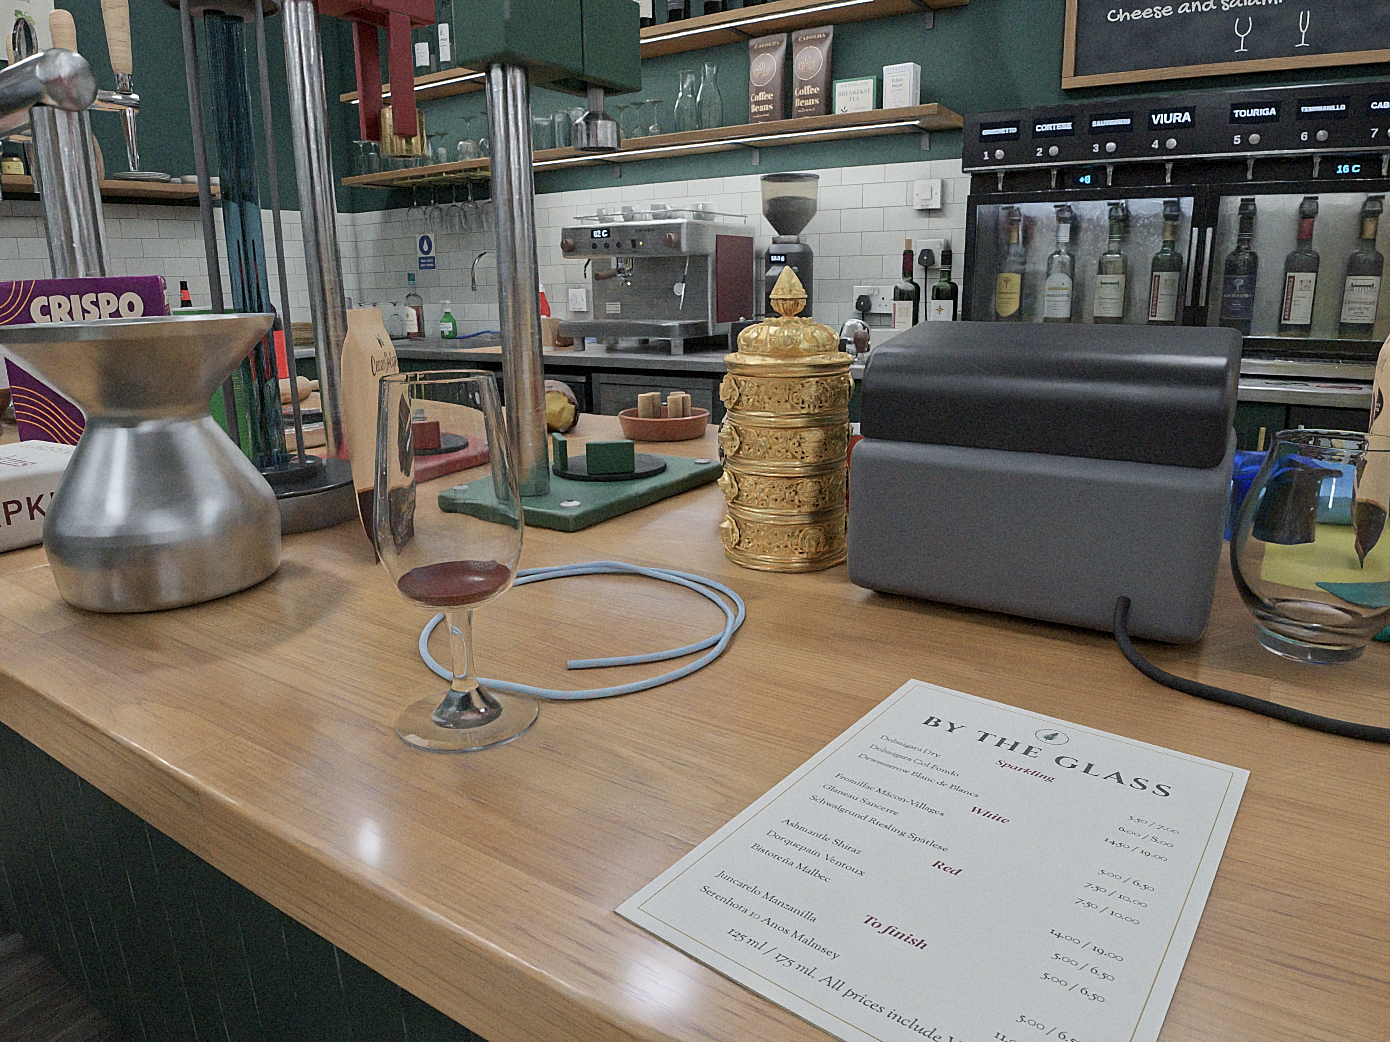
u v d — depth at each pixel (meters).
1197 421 0.424
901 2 2.521
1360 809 0.314
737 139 2.781
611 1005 0.237
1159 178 2.091
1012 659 0.452
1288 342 1.997
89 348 0.477
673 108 3.138
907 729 0.382
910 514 0.506
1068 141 2.103
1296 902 0.268
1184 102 1.952
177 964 1.101
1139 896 0.273
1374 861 0.285
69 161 0.982
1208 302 2.070
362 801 0.335
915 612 0.519
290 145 3.872
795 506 0.582
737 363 0.576
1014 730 0.379
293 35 0.781
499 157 0.680
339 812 0.327
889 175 2.767
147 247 3.412
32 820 1.312
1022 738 0.372
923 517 0.502
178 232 3.506
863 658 0.458
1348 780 0.333
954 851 0.299
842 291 2.940
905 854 0.298
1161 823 0.310
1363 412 1.735
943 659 0.454
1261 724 0.379
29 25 1.016
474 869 0.295
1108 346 0.470
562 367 3.182
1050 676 0.432
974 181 2.327
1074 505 0.455
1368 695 0.401
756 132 2.702
